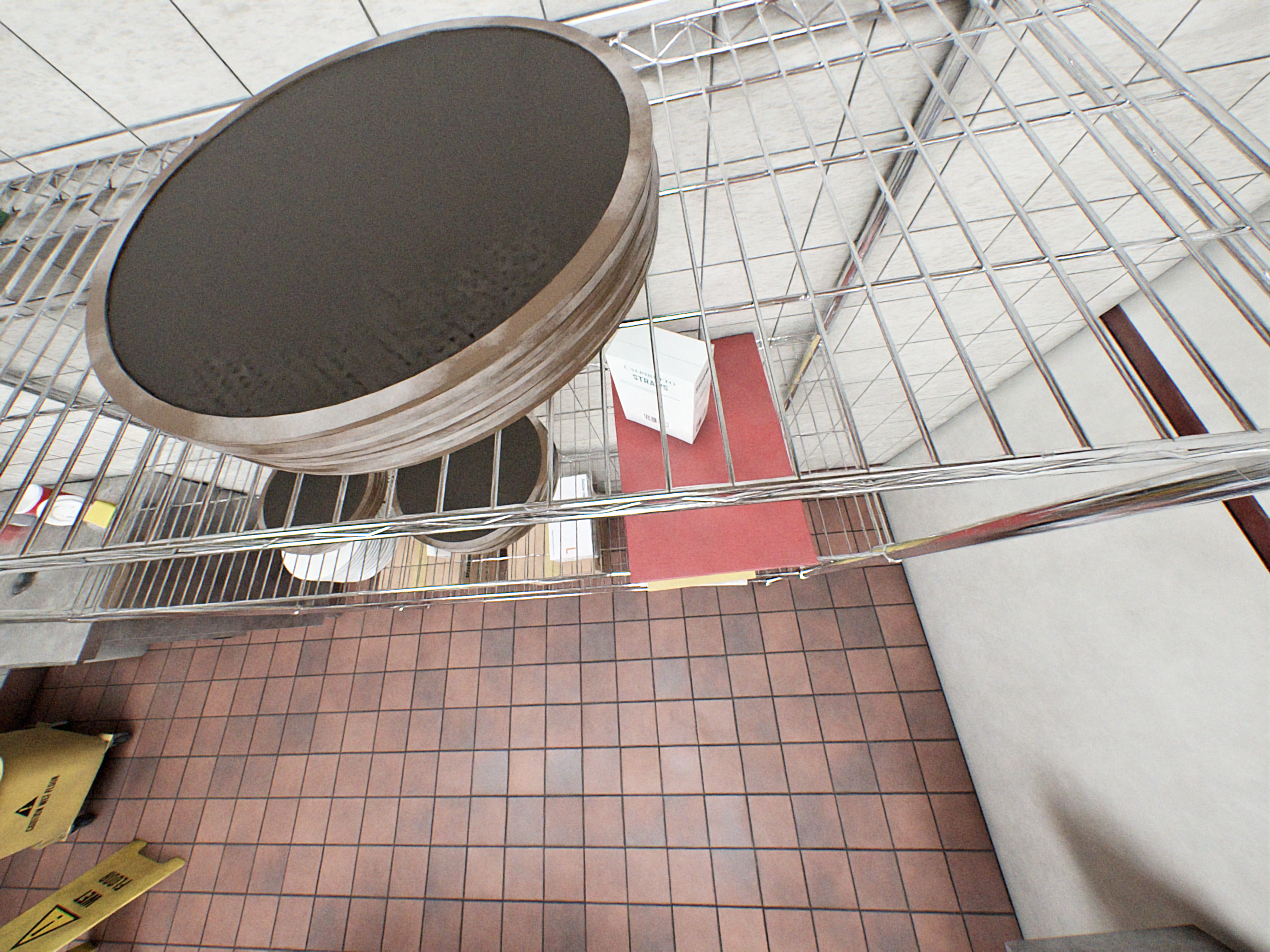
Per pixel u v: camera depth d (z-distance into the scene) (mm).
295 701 1801
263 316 198
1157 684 777
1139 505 264
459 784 1580
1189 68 411
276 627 1559
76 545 1183
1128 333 757
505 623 1785
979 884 1258
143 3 323
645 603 1725
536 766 1563
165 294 218
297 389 176
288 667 1864
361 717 1732
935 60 391
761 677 1557
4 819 1477
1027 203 549
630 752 1532
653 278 632
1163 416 719
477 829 1516
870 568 1640
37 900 1660
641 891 1376
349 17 338
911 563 1563
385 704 1736
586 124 216
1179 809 764
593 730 1578
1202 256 184
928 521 1427
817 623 1596
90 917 1403
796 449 1436
